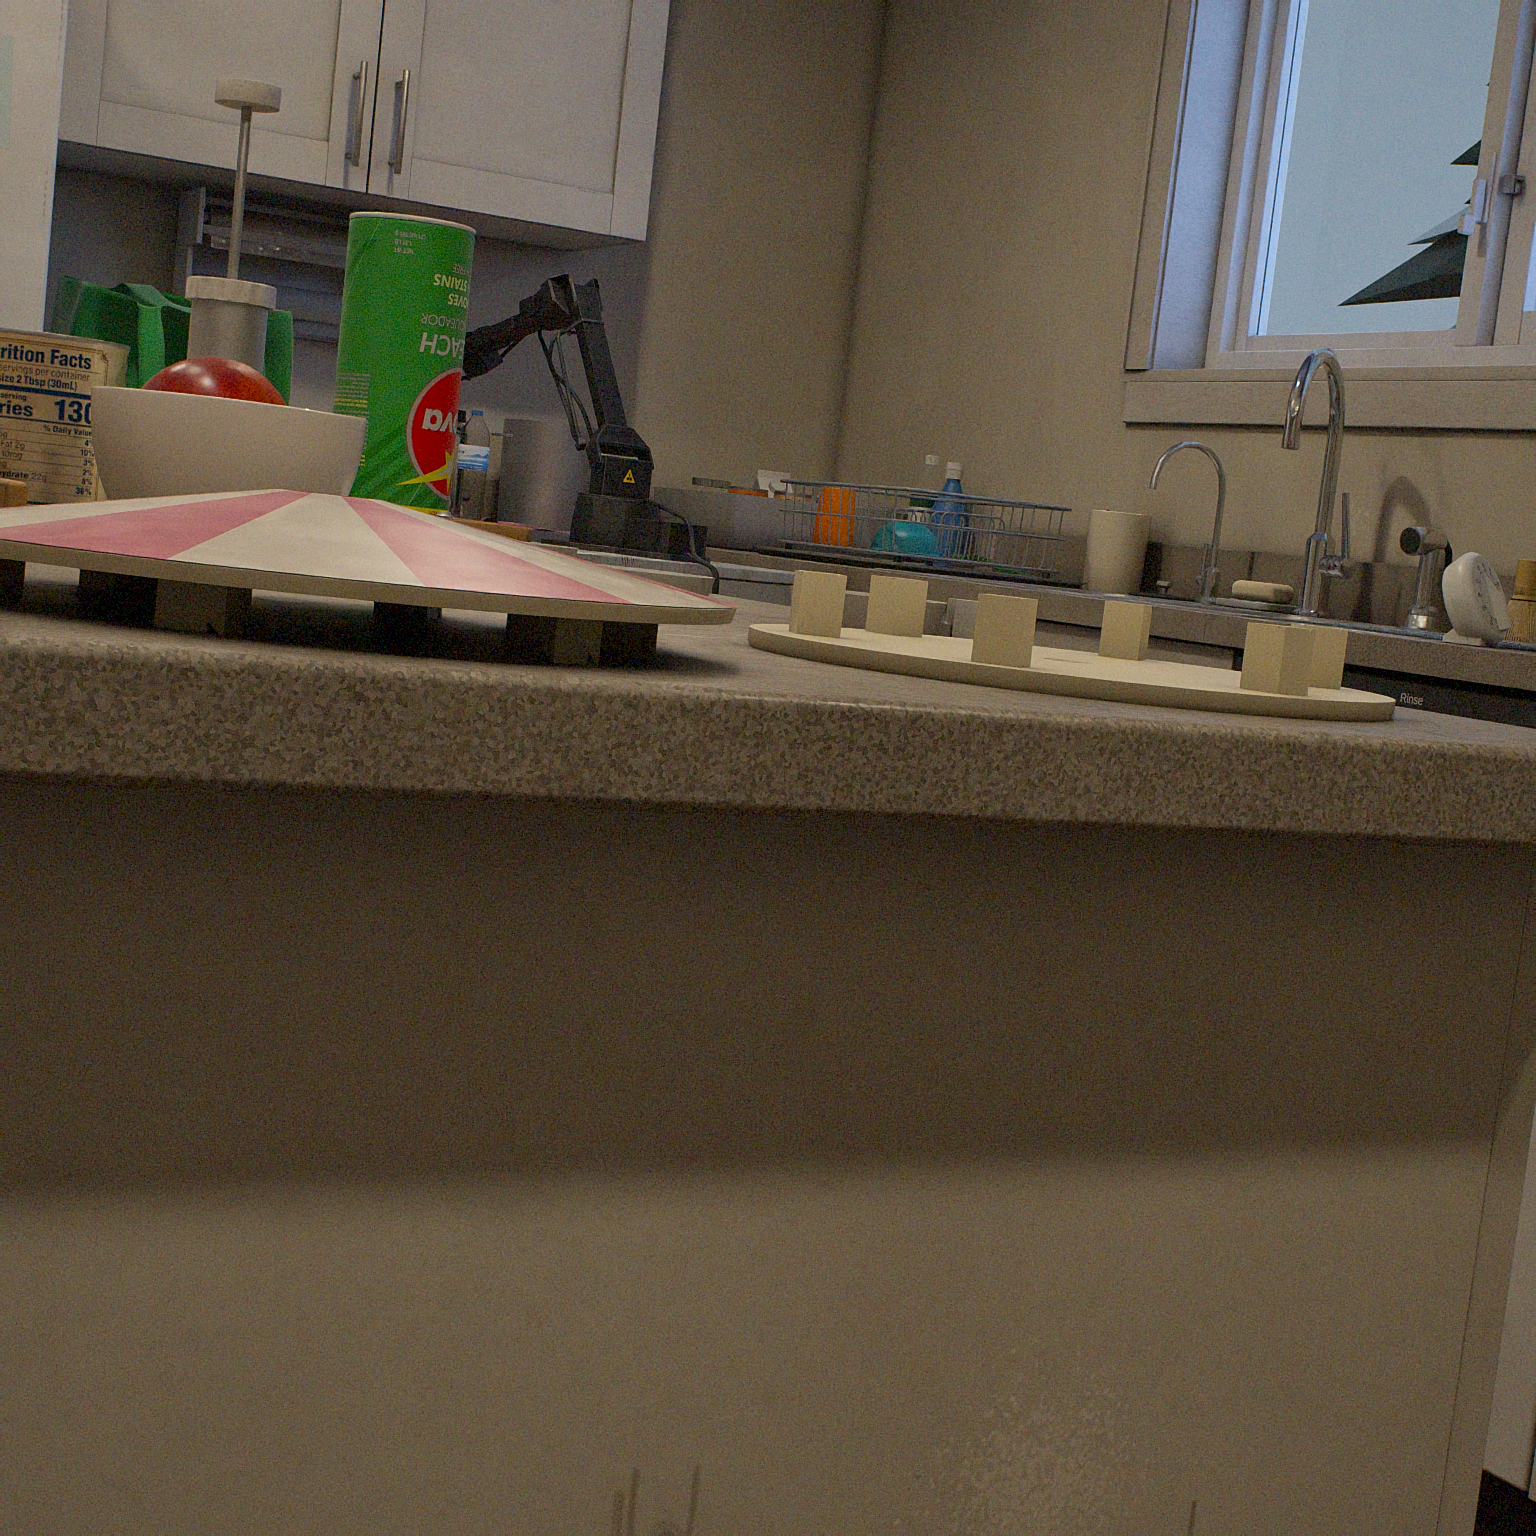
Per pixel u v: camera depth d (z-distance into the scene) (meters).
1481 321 3.423
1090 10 4.108
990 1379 0.666
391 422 1.238
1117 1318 0.685
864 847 0.621
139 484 0.932
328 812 0.551
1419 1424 0.750
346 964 0.558
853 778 0.570
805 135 4.670
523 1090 0.584
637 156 4.155
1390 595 3.380
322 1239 0.565
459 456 3.802
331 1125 0.562
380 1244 0.572
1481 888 0.729
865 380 4.715
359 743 0.510
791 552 3.879
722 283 4.631
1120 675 0.713
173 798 0.533
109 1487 0.549
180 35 3.767
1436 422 3.319
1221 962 0.684
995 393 4.310
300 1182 0.560
